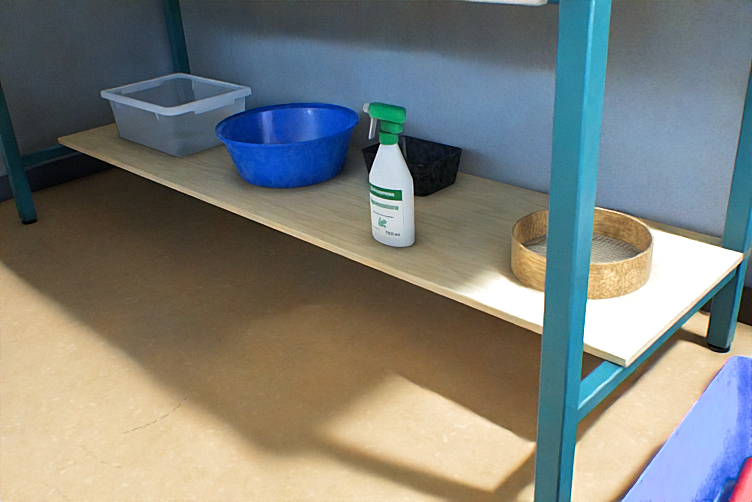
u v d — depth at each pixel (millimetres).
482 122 1835
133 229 2151
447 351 1503
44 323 1694
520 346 1504
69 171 2545
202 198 1771
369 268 1849
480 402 1350
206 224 2154
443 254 1407
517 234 1369
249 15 2326
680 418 1281
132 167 1974
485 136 1844
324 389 1411
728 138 1433
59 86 2450
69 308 1750
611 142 1609
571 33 771
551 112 1688
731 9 1349
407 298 1704
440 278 1322
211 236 2076
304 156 1709
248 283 1813
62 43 2420
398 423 1310
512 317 1203
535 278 1260
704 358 1433
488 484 1166
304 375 1456
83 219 2240
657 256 1351
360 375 1445
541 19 1623
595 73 785
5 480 1235
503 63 1732
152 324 1663
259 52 2356
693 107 1459
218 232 2098
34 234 2158
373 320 1626
